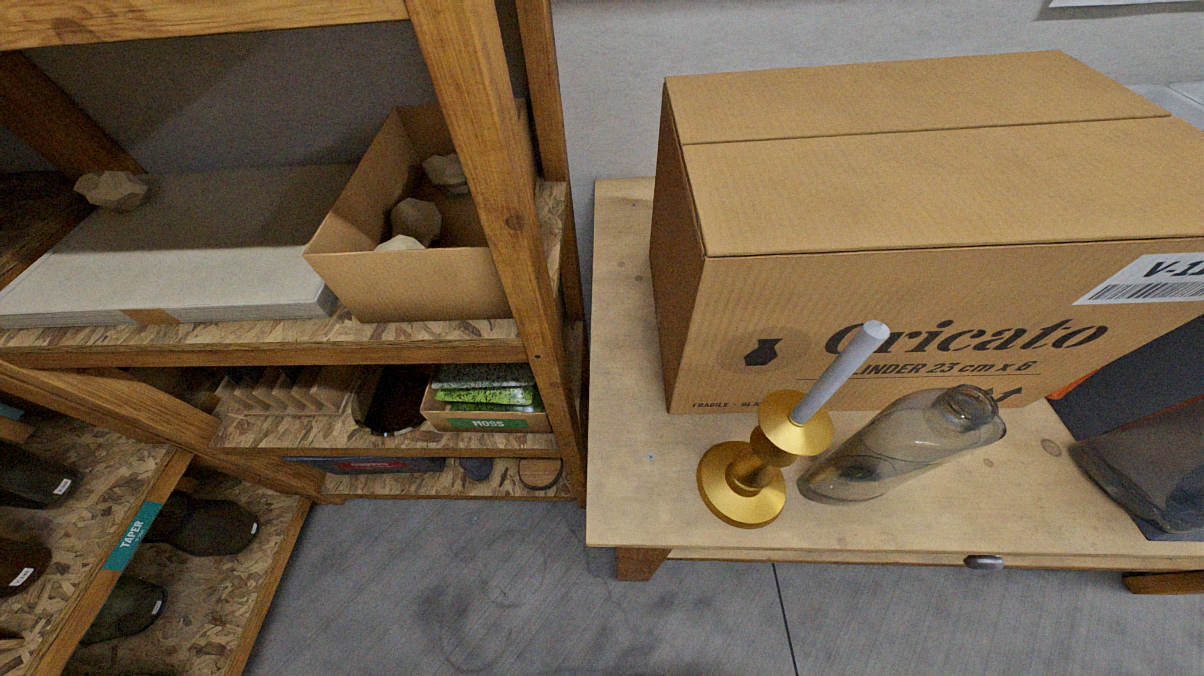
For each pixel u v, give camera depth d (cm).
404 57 59.5
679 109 37.0
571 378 89.9
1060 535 36.5
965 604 103.5
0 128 70.2
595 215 68.2
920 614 102.9
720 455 41.4
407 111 62.2
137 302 52.1
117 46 59.4
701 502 40.2
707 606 106.9
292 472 108.5
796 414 26.9
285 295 51.1
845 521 38.4
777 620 104.1
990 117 32.7
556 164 65.5
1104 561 90.6
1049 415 43.0
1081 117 31.9
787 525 38.5
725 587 109.1
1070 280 27.3
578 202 79.4
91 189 59.7
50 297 53.9
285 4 22.7
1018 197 26.8
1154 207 25.4
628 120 66.1
